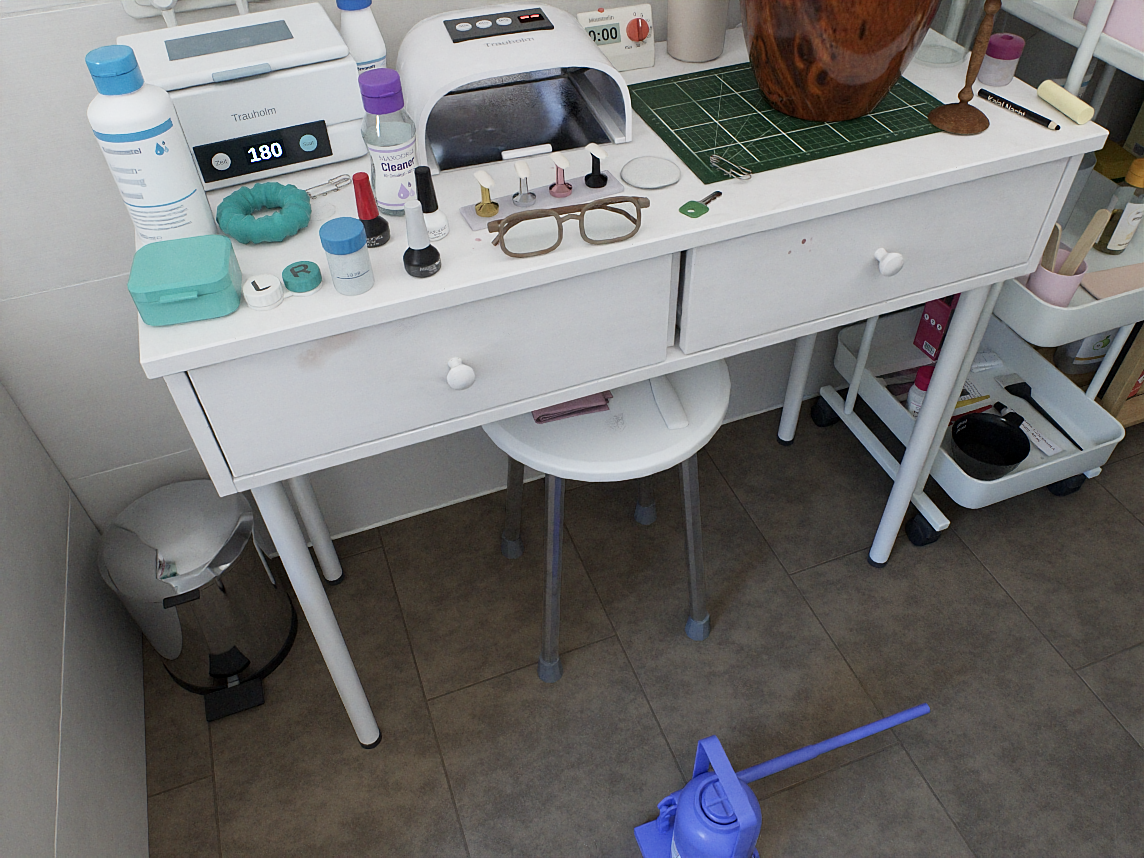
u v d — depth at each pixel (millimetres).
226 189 841
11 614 941
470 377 773
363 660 1335
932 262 933
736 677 1300
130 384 1168
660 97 950
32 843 847
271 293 698
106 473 1249
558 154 789
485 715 1268
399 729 1256
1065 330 1098
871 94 866
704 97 947
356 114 836
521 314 782
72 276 1045
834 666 1308
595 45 861
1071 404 1453
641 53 995
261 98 792
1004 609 1370
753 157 854
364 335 737
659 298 828
